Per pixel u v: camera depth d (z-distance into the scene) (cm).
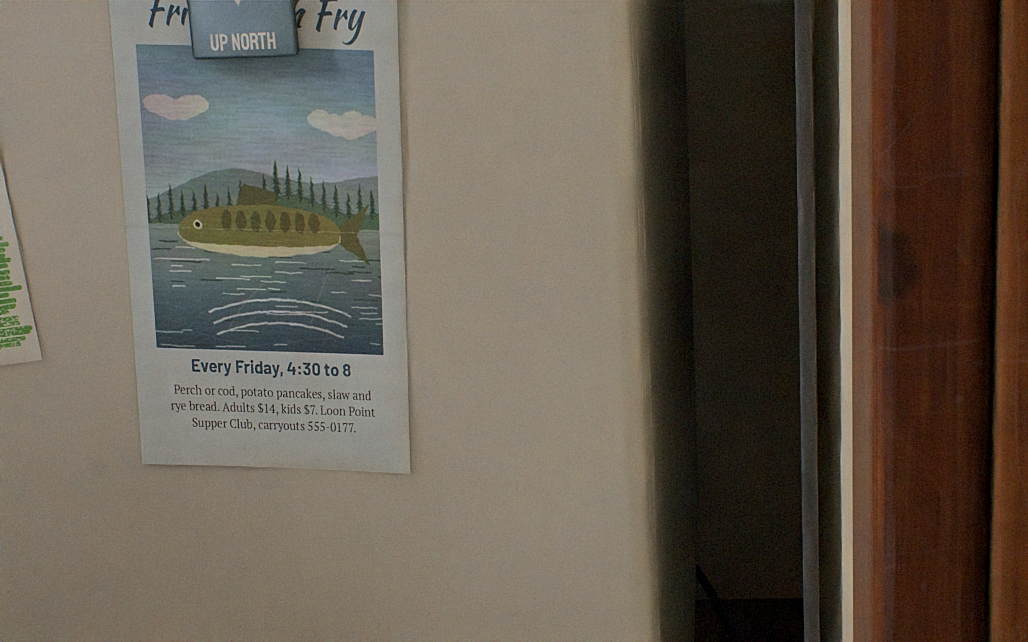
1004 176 36.2
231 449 134.2
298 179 128.2
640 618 136.3
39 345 133.0
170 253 130.3
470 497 134.2
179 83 126.8
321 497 135.0
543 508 134.1
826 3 154.5
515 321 130.2
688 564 191.2
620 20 124.0
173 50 126.1
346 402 132.7
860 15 39.6
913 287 37.5
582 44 124.4
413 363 131.6
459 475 133.8
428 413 132.6
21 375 133.7
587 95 125.3
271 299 130.8
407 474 134.0
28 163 129.1
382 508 134.9
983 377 38.1
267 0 124.2
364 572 136.5
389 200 128.2
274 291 130.7
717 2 204.1
